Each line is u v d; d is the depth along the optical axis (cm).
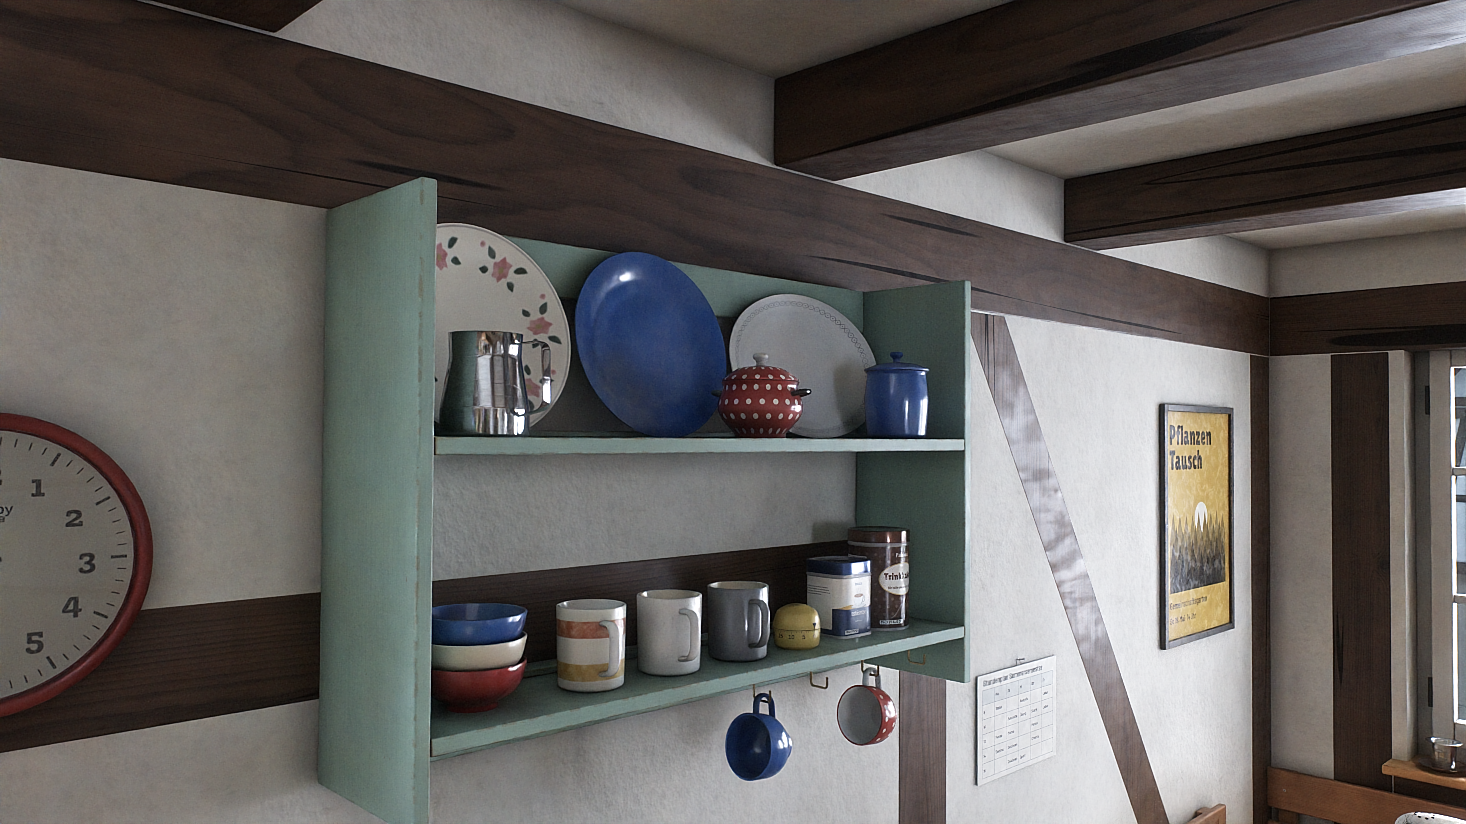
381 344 106.7
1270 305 317.3
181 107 106.9
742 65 162.0
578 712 113.4
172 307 106.2
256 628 111.3
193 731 107.0
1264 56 118.2
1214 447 285.8
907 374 159.0
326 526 115.1
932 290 170.1
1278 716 313.4
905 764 189.3
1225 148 206.7
